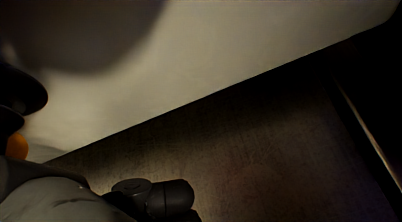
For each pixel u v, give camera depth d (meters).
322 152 0.271
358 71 0.291
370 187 0.242
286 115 0.303
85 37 0.153
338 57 0.307
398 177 0.238
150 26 0.157
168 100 0.244
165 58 0.188
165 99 0.241
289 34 0.196
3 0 0.122
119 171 0.368
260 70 0.233
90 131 0.265
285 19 0.180
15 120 0.157
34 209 0.058
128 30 0.156
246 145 0.308
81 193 0.067
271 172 0.284
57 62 0.166
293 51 0.218
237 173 0.298
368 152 0.273
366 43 1.727
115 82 0.200
